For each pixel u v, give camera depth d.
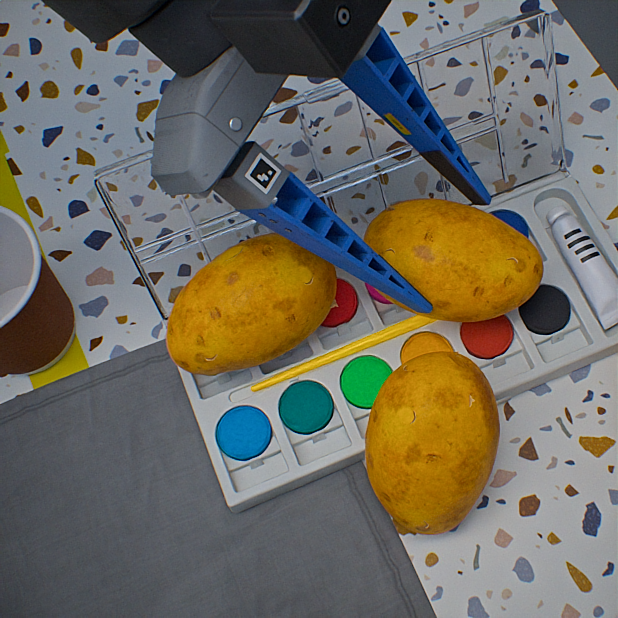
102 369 0.553
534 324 0.539
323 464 0.509
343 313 0.545
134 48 0.645
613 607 0.492
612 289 0.542
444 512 0.474
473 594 0.497
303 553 0.507
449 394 0.457
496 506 0.515
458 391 0.459
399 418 0.458
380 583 0.500
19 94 0.633
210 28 0.391
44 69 0.640
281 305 0.485
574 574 0.499
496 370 0.538
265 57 0.348
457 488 0.466
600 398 0.536
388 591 0.498
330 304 0.515
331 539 0.510
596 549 0.504
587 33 0.621
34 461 0.532
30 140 0.618
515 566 0.502
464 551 0.506
